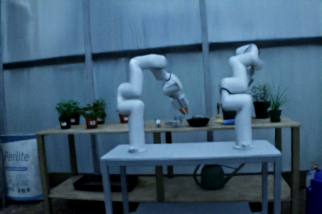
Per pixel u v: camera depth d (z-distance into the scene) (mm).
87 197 2249
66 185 2565
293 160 1920
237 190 2210
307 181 1852
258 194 2084
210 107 2709
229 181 2440
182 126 2180
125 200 1921
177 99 2123
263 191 1766
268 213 2192
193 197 2142
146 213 1688
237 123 1592
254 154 1439
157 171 2112
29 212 2452
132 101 1685
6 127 3203
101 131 2168
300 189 2615
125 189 1916
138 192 2322
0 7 3144
